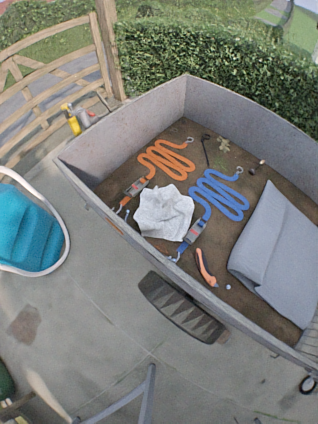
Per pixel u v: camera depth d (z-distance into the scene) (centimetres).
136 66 135.4
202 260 63.1
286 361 63.6
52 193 129.2
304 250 62.1
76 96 145.7
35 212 81.7
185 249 67.5
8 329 78.0
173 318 52.6
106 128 64.0
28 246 75.1
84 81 142.2
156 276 67.9
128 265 103.1
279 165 79.5
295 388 49.1
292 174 76.2
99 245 109.2
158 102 77.8
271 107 90.8
